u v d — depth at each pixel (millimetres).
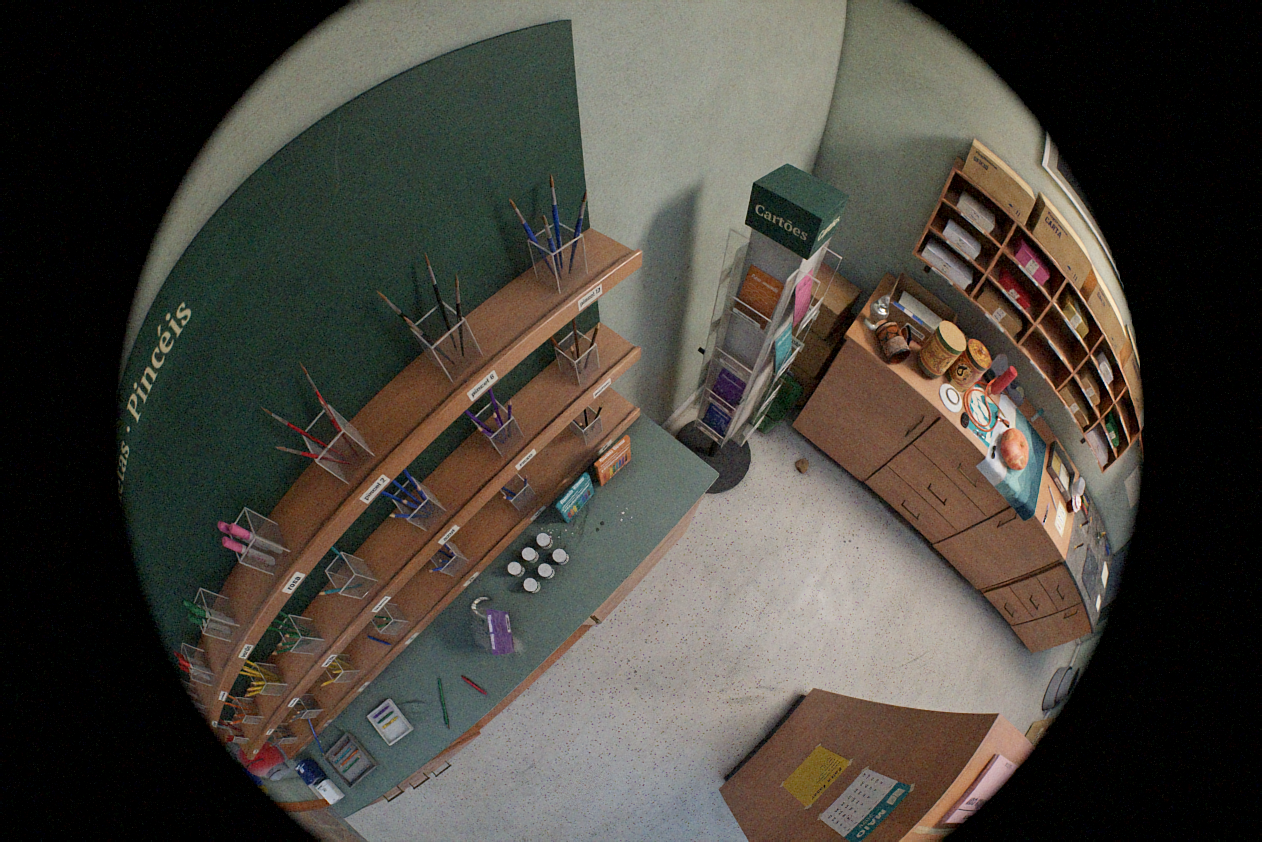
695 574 2003
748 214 907
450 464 943
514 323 714
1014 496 1207
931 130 973
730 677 1774
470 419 938
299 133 270
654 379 1758
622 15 454
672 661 1821
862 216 1586
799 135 1251
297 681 679
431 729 946
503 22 348
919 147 1088
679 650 1844
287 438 533
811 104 1136
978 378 1294
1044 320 1007
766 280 1036
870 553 2003
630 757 1603
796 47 805
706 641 1858
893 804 524
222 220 241
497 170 557
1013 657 1559
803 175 853
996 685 1499
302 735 819
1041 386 1274
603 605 1345
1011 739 395
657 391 1882
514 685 1028
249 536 446
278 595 496
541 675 1792
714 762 1574
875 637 1800
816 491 2167
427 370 678
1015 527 1292
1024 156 642
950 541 1751
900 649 1751
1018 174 749
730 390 1512
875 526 2065
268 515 561
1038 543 1182
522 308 729
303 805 882
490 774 1531
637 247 1042
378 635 1038
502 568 1178
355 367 588
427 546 847
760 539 2068
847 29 819
